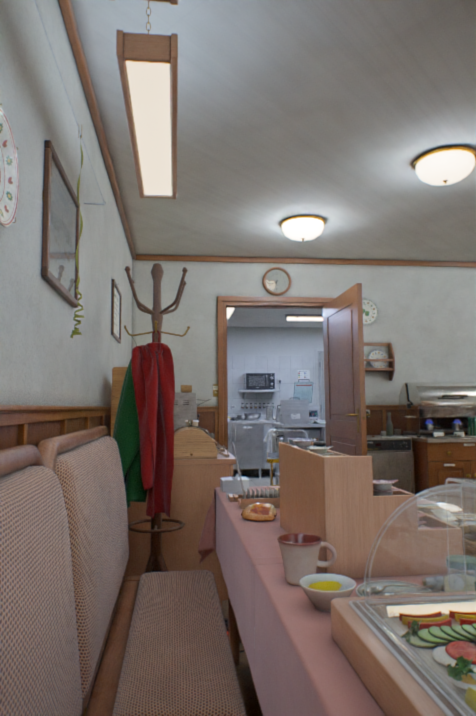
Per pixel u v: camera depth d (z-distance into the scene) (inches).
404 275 205.09
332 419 188.04
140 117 65.29
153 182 84.14
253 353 369.65
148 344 98.31
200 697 48.55
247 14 75.67
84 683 45.47
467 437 174.36
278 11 75.15
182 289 111.36
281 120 103.77
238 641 93.04
